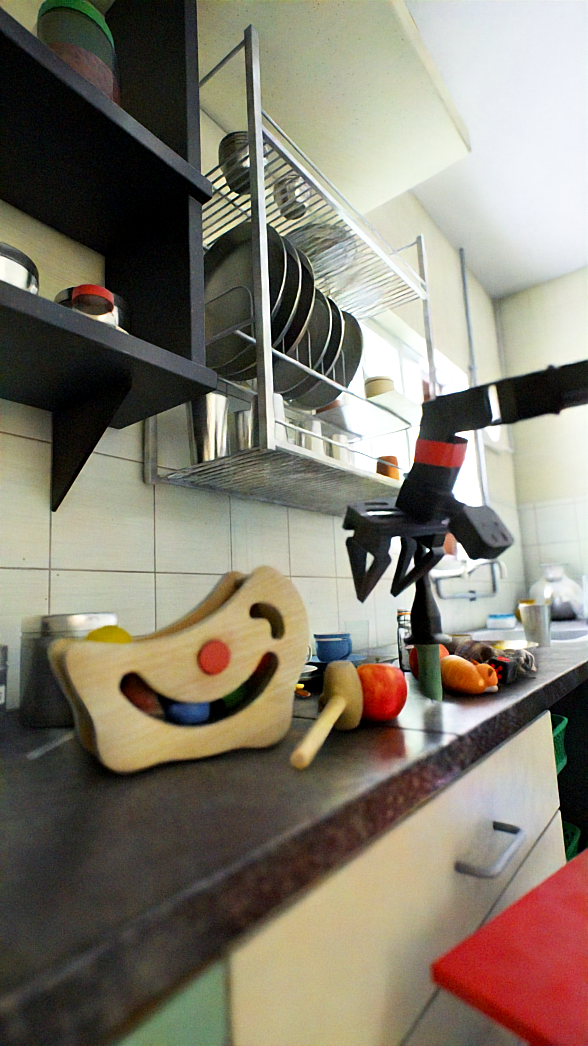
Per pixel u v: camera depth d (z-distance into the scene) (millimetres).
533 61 1766
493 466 2730
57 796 380
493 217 2470
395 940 395
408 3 1580
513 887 601
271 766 431
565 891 449
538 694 732
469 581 2239
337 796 356
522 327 3046
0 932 219
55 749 516
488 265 2827
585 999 332
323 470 999
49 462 841
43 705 616
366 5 1045
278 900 287
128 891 245
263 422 806
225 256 1053
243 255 1018
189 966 238
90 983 202
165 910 232
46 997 190
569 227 2561
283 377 1131
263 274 839
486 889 540
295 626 523
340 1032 333
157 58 914
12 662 760
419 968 417
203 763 448
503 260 2790
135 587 940
